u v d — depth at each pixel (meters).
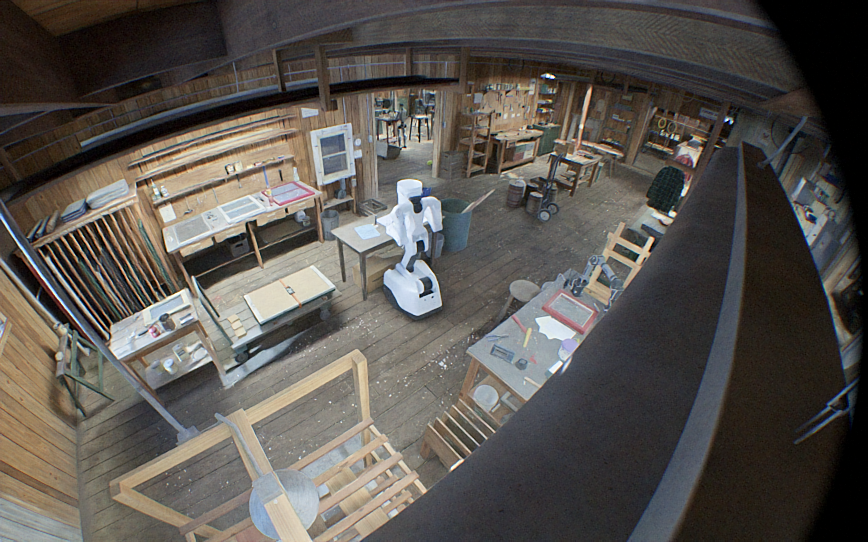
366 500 1.274
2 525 1.262
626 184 6.237
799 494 0.064
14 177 1.259
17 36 0.327
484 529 0.140
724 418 0.104
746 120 4.087
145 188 3.689
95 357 3.498
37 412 2.215
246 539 1.174
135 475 0.766
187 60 0.885
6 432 1.720
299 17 0.530
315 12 0.485
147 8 0.691
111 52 0.735
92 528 1.995
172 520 0.937
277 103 1.588
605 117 7.174
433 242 3.917
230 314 3.348
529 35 0.632
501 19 0.664
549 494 0.144
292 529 0.637
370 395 2.842
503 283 3.806
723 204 0.384
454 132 6.116
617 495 0.127
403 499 1.276
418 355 3.121
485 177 6.543
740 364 0.122
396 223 2.829
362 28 1.099
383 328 3.440
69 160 1.275
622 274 3.730
